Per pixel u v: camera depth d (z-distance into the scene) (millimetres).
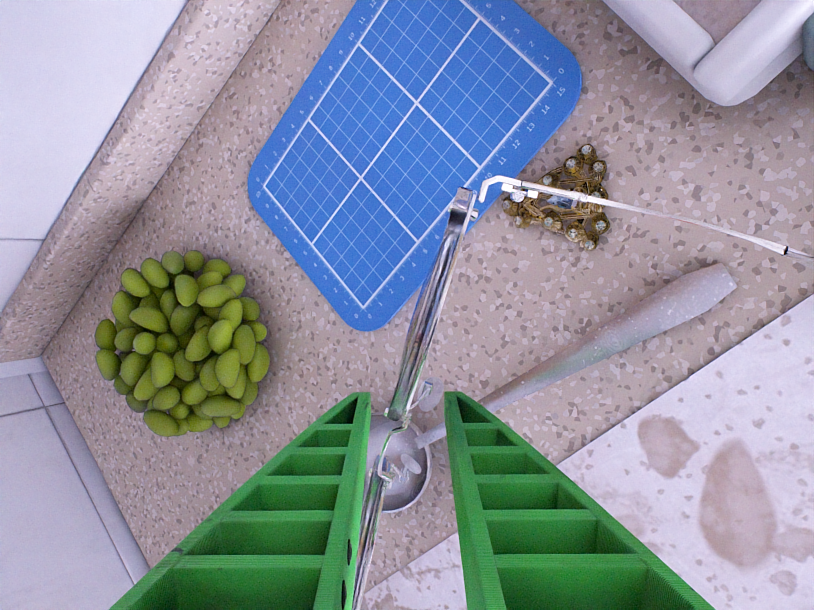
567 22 297
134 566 511
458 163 328
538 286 314
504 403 300
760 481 270
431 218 338
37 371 562
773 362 264
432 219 338
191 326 414
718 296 270
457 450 142
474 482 127
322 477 130
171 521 473
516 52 307
